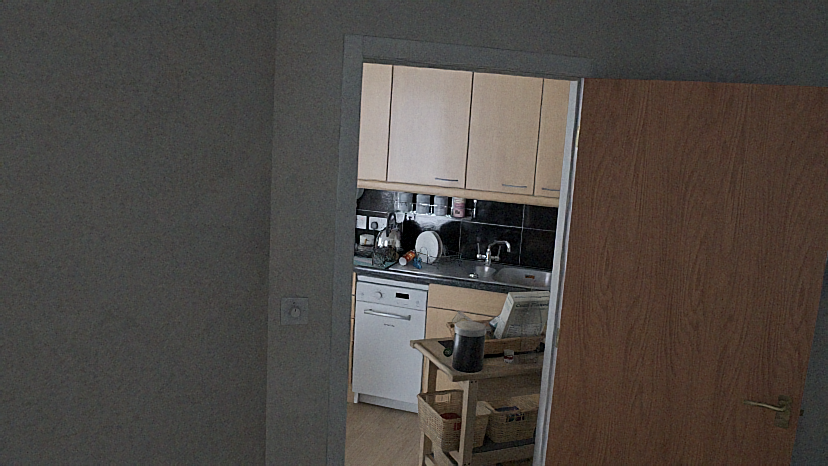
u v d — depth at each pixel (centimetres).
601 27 232.8
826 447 241.6
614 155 228.0
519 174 397.4
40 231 125.8
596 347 238.7
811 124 195.5
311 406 222.7
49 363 131.1
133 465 158.2
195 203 170.7
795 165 199.0
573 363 244.0
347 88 206.4
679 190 217.9
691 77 239.2
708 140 211.4
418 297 399.9
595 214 233.7
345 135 208.8
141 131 149.0
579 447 246.2
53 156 126.7
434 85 406.1
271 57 197.2
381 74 415.7
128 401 154.4
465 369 267.1
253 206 197.2
